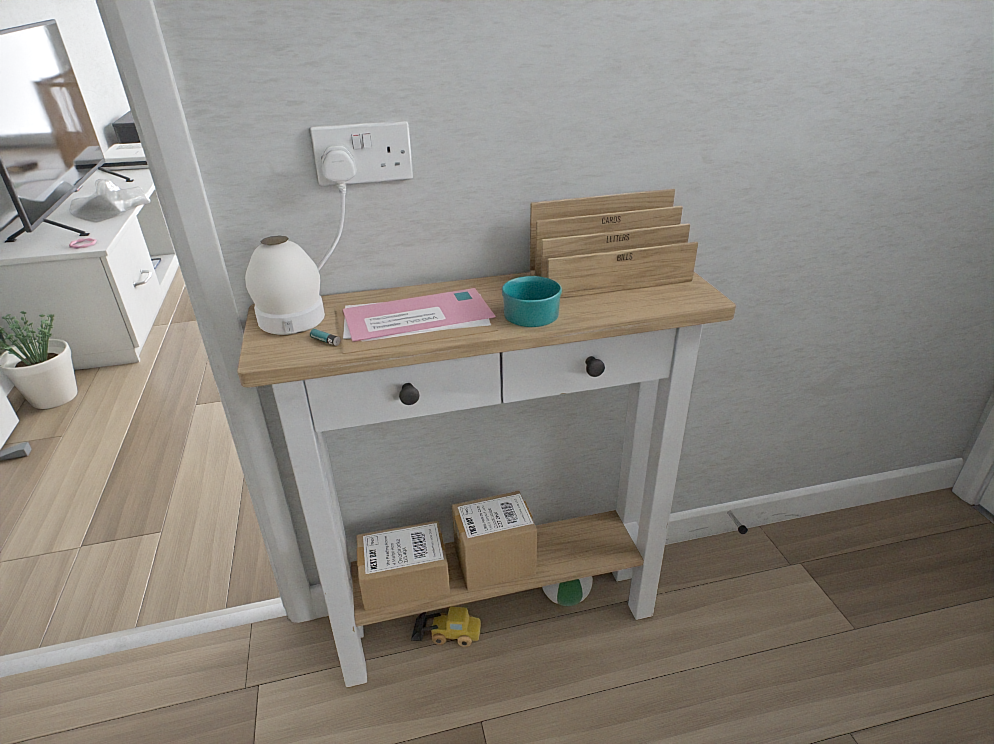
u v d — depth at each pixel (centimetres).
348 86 94.5
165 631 146.8
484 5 93.2
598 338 99.2
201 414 218.3
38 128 237.7
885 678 135.0
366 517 138.7
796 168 119.3
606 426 141.6
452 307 102.5
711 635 143.7
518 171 107.0
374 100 96.2
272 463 123.8
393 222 106.5
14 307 227.2
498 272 115.8
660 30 100.9
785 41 106.5
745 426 152.1
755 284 131.0
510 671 137.2
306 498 106.2
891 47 111.6
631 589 146.5
